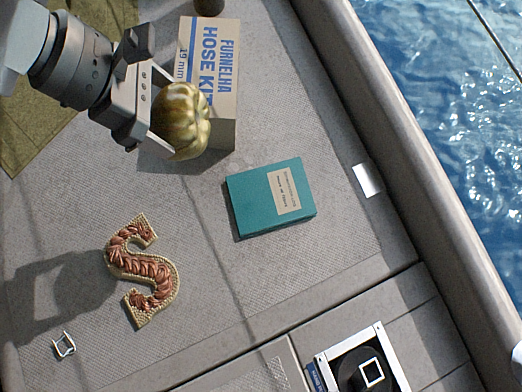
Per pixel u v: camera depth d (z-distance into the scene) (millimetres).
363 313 939
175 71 1010
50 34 607
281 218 988
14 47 581
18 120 1058
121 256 945
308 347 912
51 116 1065
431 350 917
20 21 577
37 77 620
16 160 1023
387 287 960
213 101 987
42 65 613
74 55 619
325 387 886
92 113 689
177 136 753
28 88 1089
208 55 1028
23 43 586
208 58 1026
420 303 951
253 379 885
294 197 1005
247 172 1022
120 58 650
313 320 931
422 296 956
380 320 935
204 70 1014
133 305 915
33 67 612
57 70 613
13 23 572
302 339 917
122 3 1189
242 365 895
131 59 642
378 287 959
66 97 645
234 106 985
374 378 882
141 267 937
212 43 1040
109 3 1186
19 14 574
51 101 1079
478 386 894
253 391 877
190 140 758
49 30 606
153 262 943
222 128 997
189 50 1031
